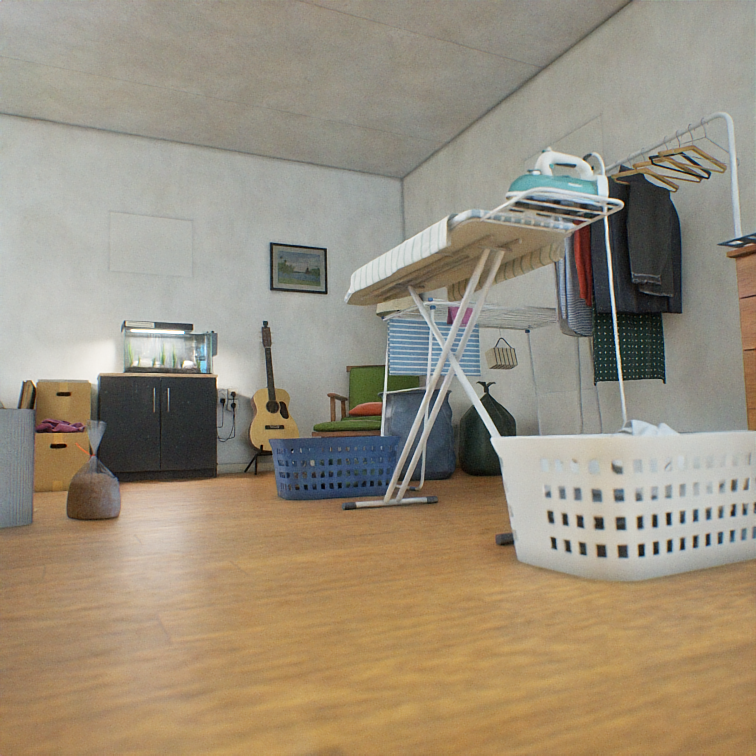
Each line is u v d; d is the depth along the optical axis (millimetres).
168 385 4593
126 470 4425
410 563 1431
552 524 1318
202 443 4658
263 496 3085
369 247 5817
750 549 1379
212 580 1310
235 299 5252
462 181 5103
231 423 5149
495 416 4101
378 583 1249
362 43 3911
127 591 1232
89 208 4838
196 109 4651
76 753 600
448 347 2129
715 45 3109
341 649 872
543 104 4240
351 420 4282
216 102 4561
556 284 3298
